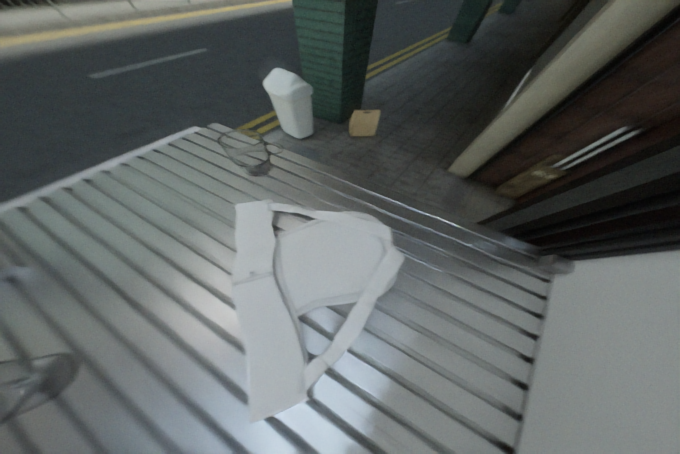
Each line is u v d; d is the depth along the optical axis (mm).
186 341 232
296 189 392
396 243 315
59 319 242
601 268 242
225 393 207
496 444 197
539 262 296
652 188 258
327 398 207
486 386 216
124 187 369
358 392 217
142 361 223
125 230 326
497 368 226
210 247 303
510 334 245
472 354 233
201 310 252
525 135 1004
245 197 362
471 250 324
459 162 1336
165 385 210
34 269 276
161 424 193
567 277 270
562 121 889
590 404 170
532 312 267
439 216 349
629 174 302
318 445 187
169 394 205
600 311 212
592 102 792
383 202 364
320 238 268
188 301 258
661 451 130
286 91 1220
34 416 194
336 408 203
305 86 1240
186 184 377
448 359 229
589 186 354
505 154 1141
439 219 346
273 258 277
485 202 1296
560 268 272
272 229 320
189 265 286
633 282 206
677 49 607
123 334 235
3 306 249
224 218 344
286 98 1254
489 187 1378
